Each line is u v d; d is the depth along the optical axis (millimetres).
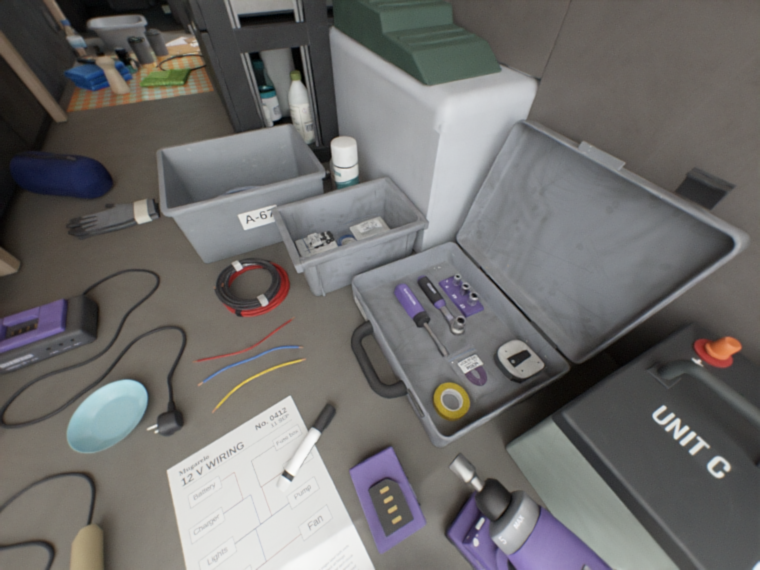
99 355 597
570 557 247
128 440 507
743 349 415
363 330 591
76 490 464
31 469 482
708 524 277
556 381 569
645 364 372
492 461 486
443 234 744
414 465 483
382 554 417
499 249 654
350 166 747
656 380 360
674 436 322
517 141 567
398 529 388
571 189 508
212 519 441
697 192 360
